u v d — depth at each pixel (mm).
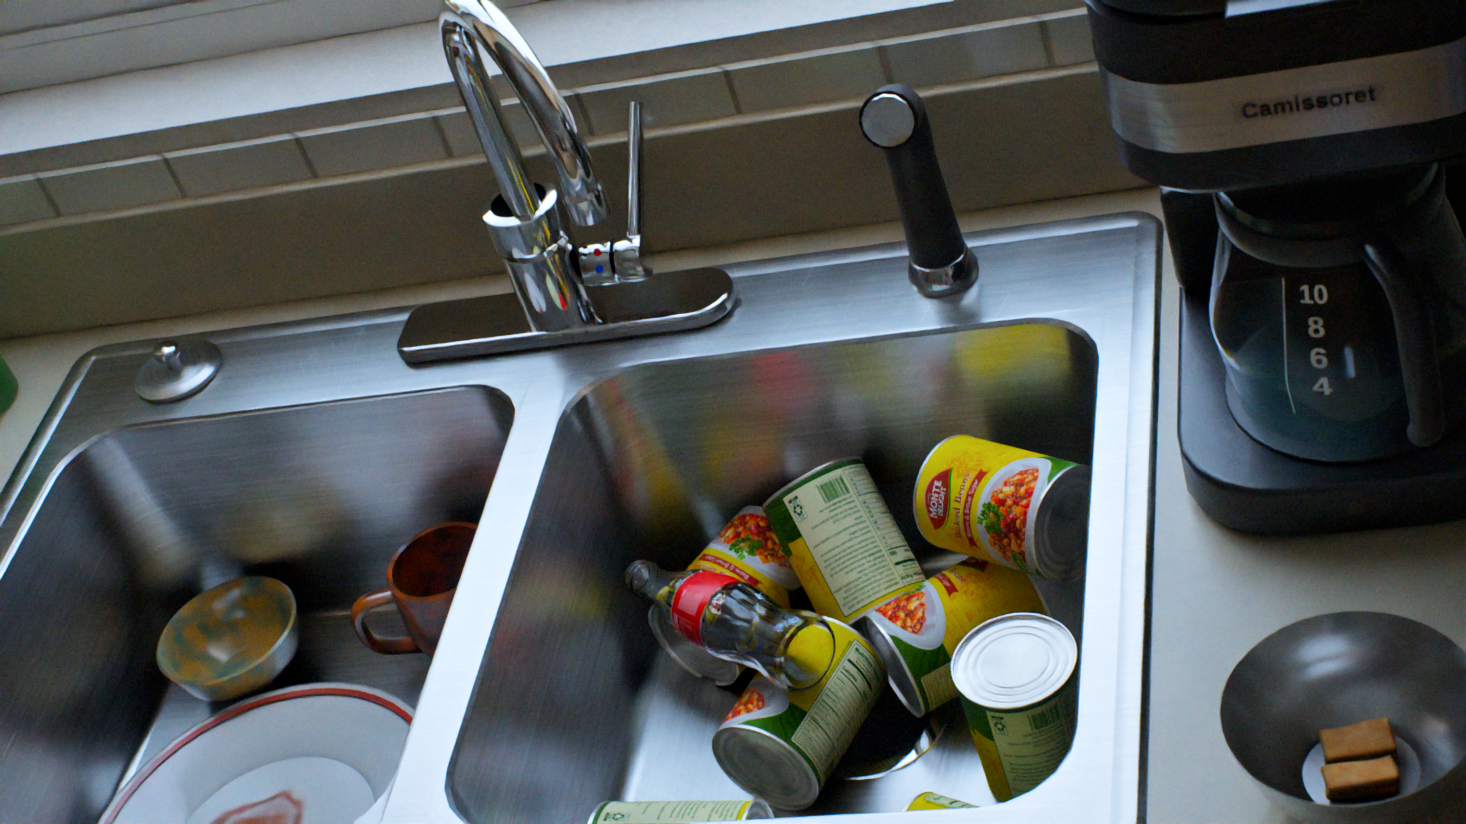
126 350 1739
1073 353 1463
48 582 1617
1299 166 1102
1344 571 1230
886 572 1494
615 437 1569
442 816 1275
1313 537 1255
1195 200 1330
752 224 1613
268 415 1631
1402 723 1132
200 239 1704
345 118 1632
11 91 1779
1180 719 1184
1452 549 1220
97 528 1678
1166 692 1200
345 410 1615
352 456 1642
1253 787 1138
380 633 1708
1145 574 1264
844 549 1497
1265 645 1138
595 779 1485
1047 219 1545
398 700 1615
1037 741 1361
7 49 1753
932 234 1484
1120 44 1087
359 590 1727
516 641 1407
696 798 1494
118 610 1689
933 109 1524
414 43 1655
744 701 1450
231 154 1659
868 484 1525
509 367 1584
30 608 1594
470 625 1391
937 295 1508
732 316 1557
